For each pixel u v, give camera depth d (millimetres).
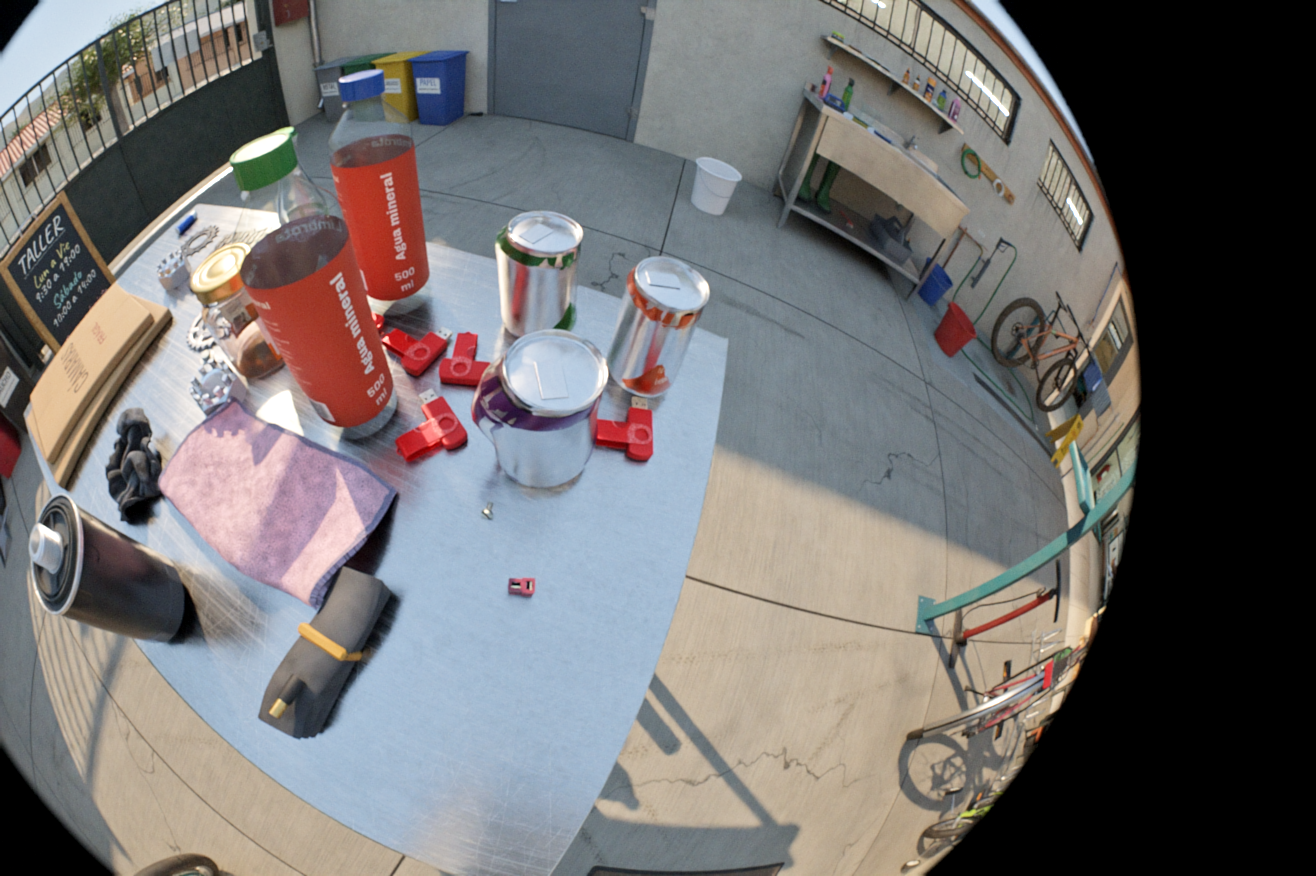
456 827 153
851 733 673
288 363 227
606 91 2370
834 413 1354
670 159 2501
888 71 1102
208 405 285
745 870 439
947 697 601
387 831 145
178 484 249
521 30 2159
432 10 2153
